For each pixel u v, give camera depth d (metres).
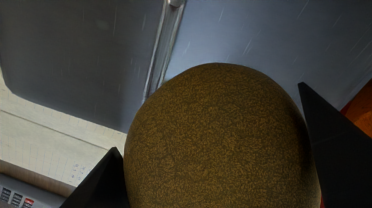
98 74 0.308
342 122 0.132
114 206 0.162
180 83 0.158
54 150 0.688
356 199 0.111
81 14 0.262
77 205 0.152
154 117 0.155
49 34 0.285
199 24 0.244
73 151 0.677
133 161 0.154
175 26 0.234
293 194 0.143
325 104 0.141
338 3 0.210
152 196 0.146
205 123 0.147
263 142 0.144
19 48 0.306
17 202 0.944
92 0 0.250
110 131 0.588
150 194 0.146
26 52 0.308
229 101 0.150
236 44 0.250
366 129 0.400
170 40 0.244
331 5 0.212
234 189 0.141
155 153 0.149
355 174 0.117
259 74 0.161
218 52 0.259
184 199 0.142
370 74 0.253
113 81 0.310
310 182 0.147
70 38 0.283
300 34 0.232
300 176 0.145
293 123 0.151
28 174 0.863
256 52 0.251
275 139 0.145
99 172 0.161
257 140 0.144
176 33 0.240
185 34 0.254
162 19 0.232
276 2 0.219
